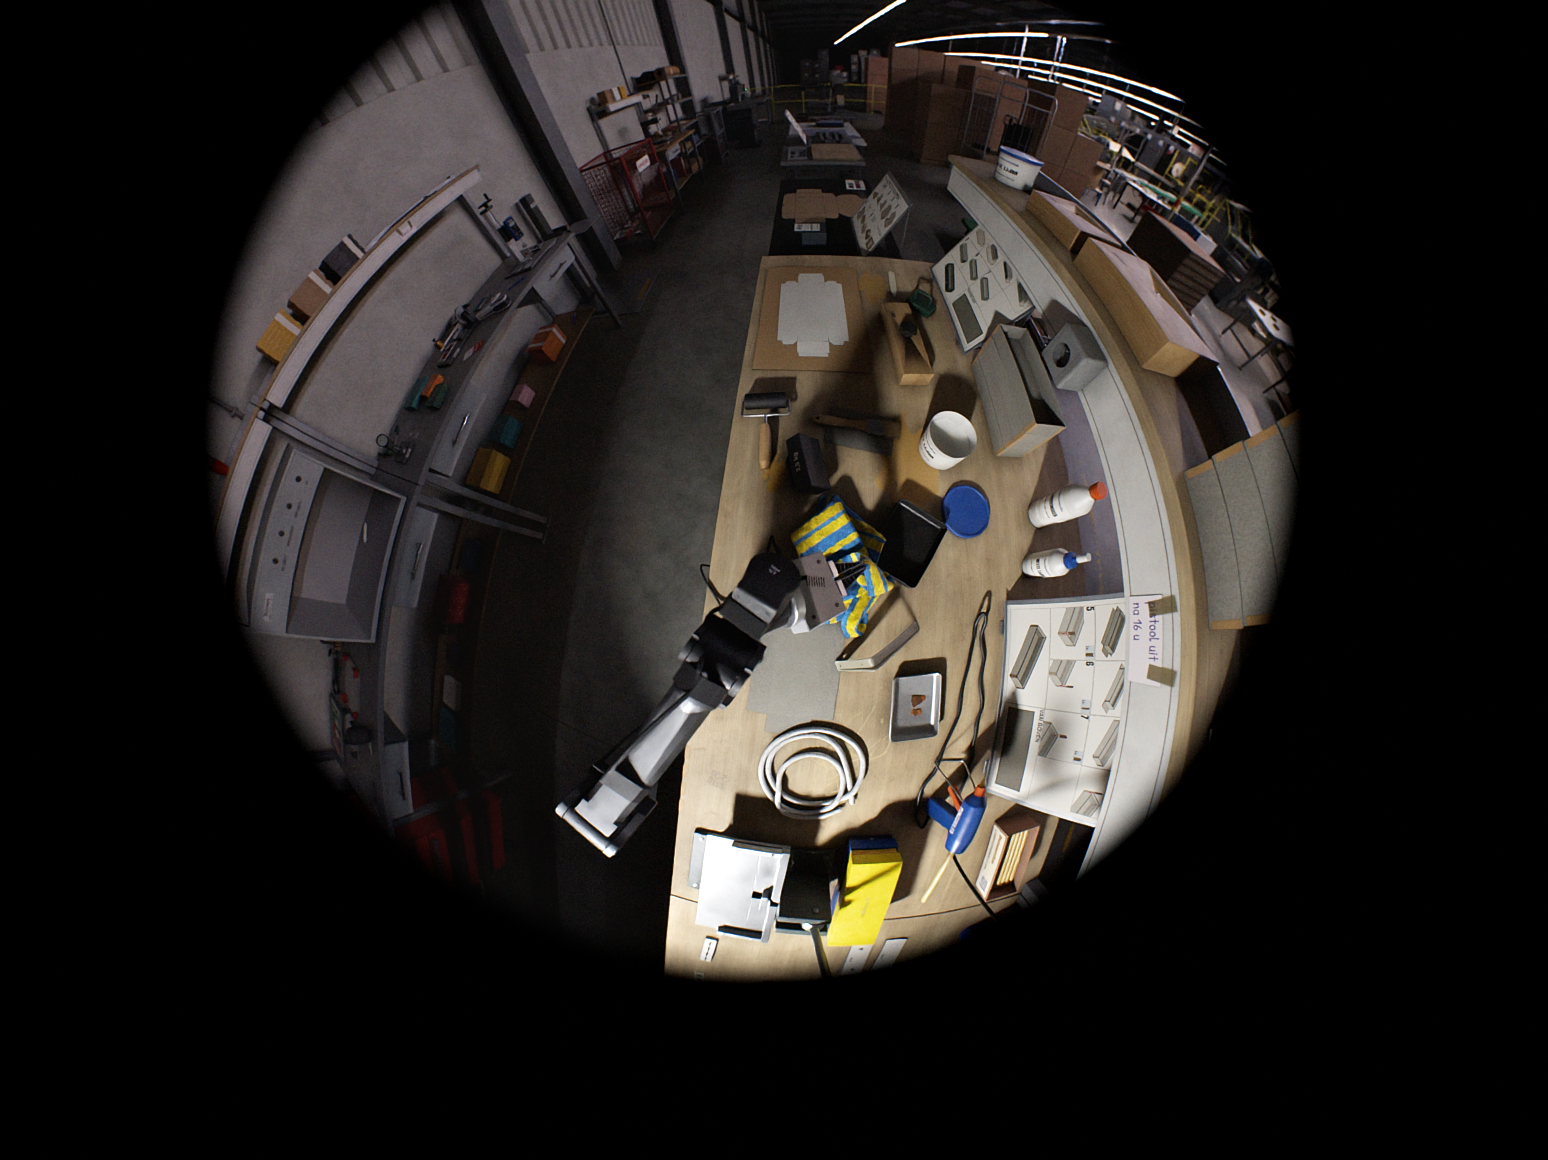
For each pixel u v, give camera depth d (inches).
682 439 70.47
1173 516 5.87
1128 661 6.12
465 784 27.56
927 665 17.78
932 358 29.62
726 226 115.15
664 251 112.30
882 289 35.26
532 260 57.54
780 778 14.97
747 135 178.11
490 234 58.02
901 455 25.58
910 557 21.69
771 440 27.98
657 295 97.60
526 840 26.51
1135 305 8.19
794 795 14.36
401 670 34.73
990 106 91.25
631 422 74.80
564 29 43.34
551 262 59.10
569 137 73.75
